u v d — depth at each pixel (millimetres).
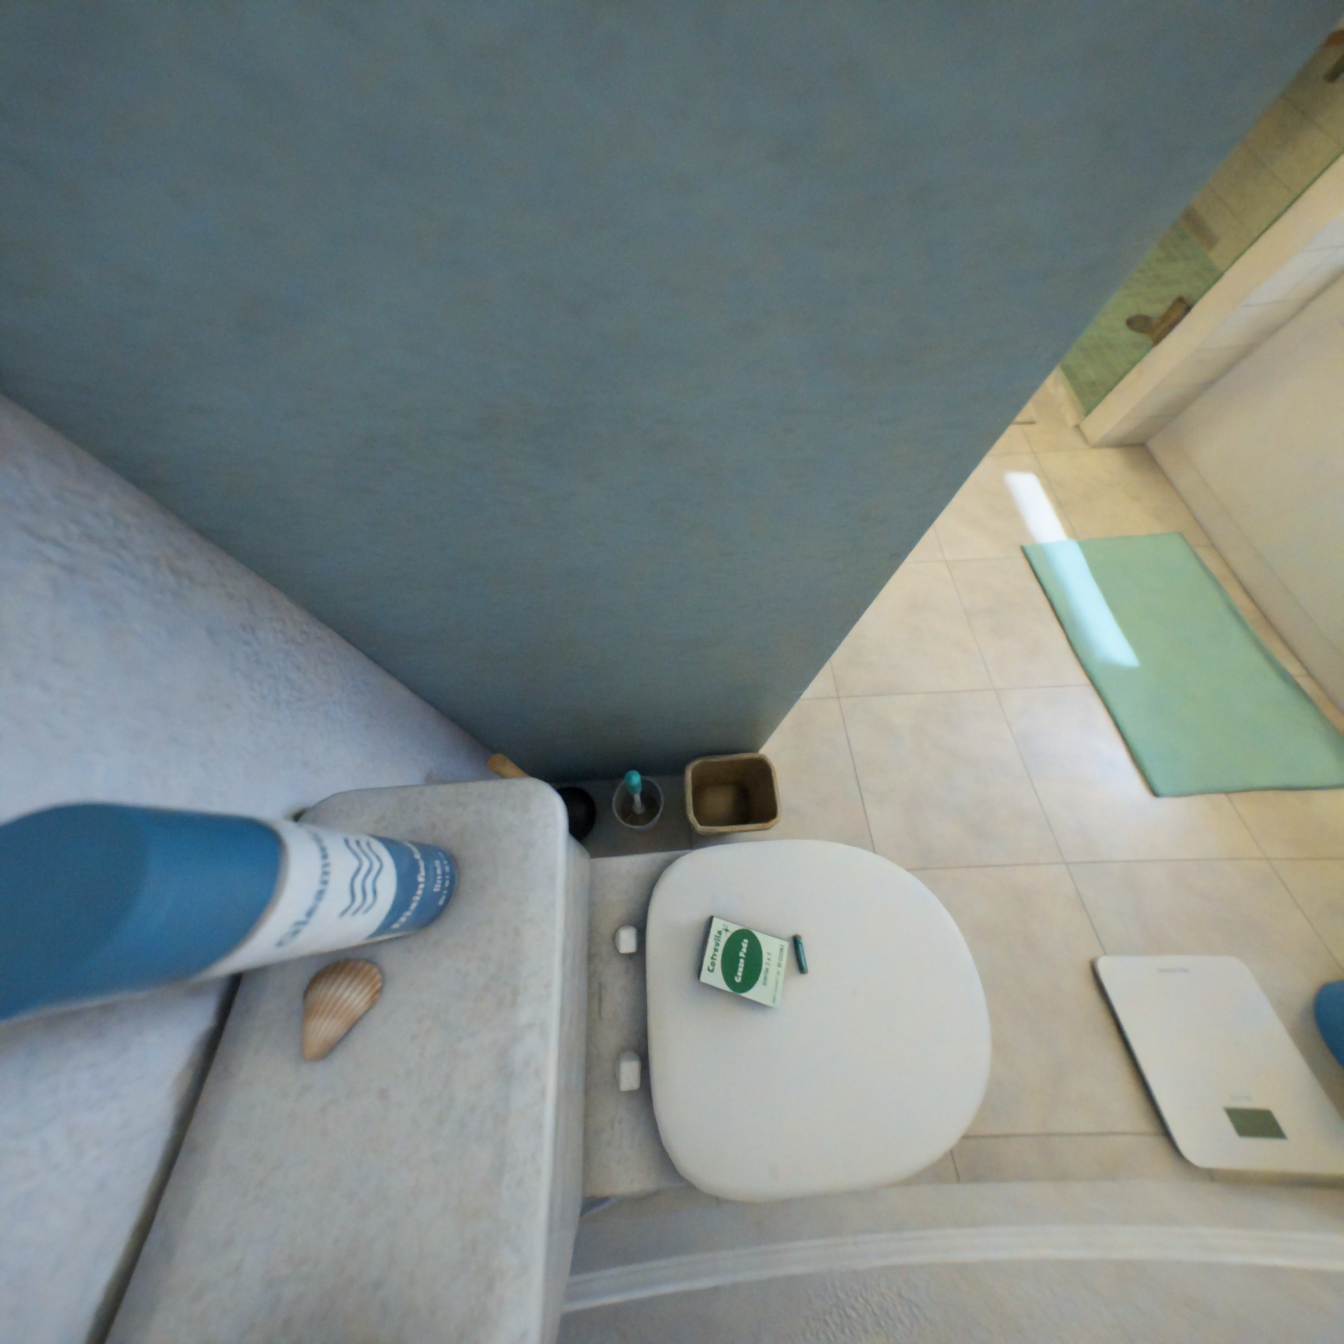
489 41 165
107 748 288
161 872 164
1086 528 1595
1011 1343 675
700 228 206
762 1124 576
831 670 1347
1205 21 180
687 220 203
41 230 206
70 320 232
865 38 170
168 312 228
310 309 226
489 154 185
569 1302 756
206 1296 296
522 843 390
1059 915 1114
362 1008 339
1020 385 286
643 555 395
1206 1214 879
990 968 1064
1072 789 1235
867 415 291
